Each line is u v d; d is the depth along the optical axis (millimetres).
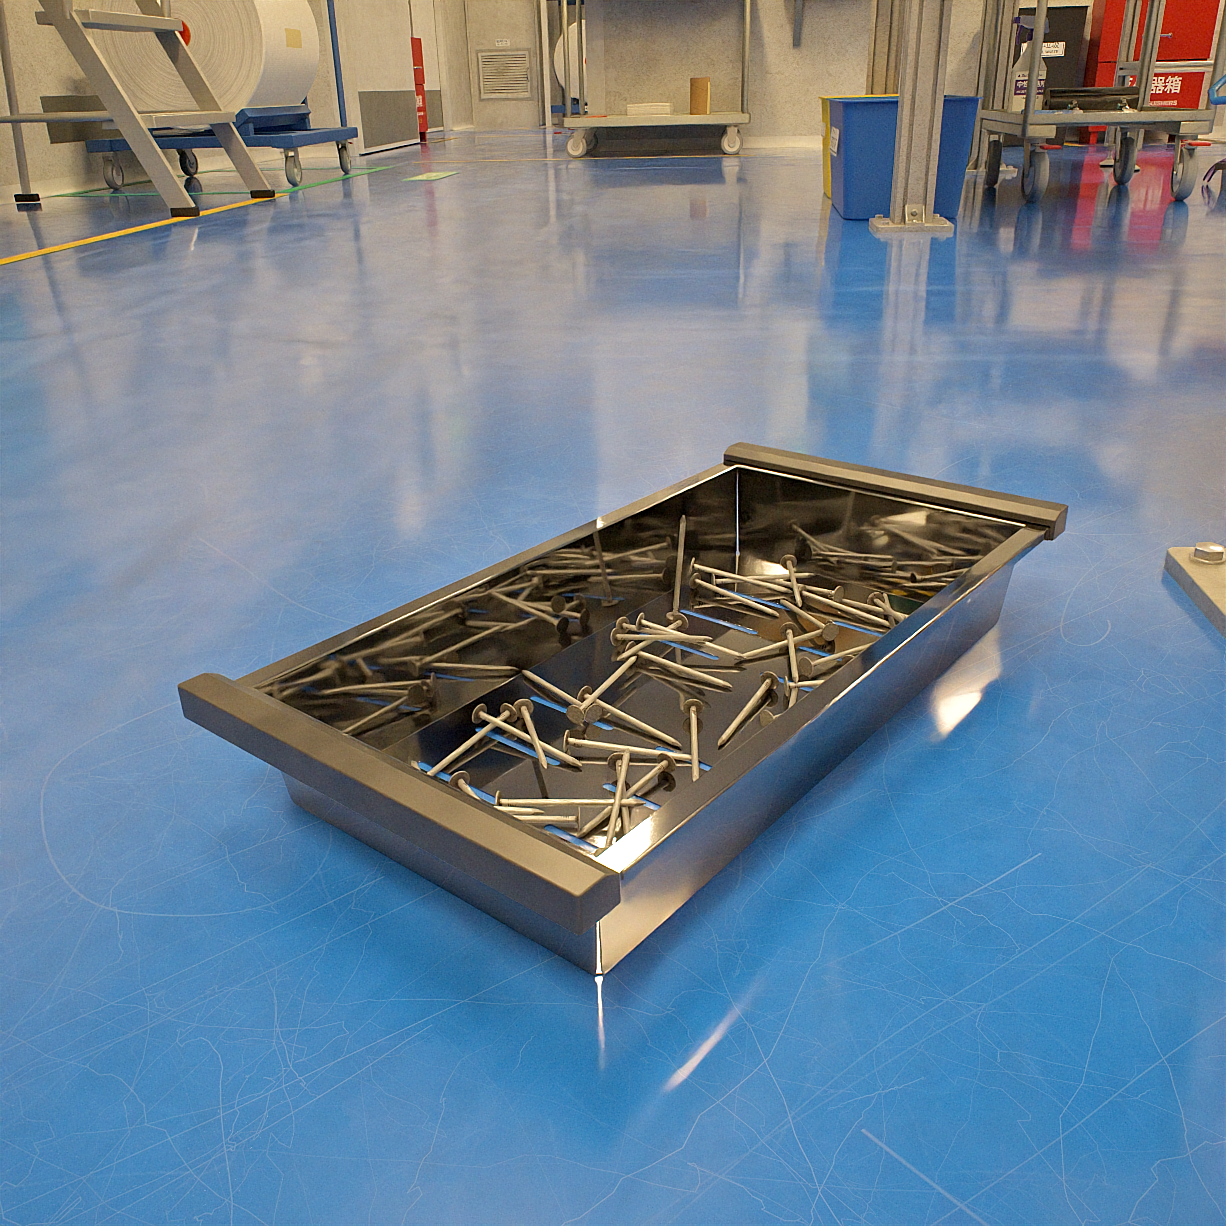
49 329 1581
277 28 3859
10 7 3611
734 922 428
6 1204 327
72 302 1788
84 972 413
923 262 1945
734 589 708
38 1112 356
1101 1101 350
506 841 366
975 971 402
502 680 602
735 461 755
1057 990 392
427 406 1142
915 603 682
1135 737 540
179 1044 380
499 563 600
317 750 419
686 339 1409
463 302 1696
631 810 495
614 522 654
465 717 572
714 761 529
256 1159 338
